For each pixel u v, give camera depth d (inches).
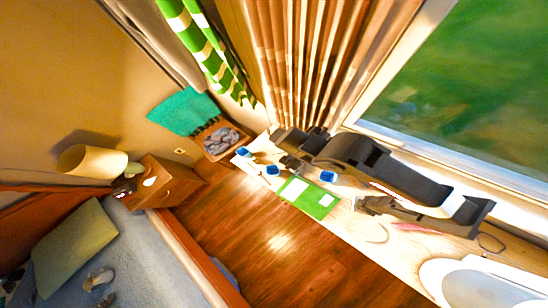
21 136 28.75
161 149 52.96
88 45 25.96
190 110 43.66
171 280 34.71
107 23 25.55
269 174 29.41
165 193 47.40
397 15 6.42
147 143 47.57
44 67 24.71
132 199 42.60
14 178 32.67
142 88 35.77
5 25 20.25
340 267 43.94
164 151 54.52
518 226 17.73
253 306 45.89
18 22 20.66
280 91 17.15
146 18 20.71
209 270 42.93
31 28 21.57
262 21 10.20
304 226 50.19
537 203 16.26
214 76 22.07
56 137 32.18
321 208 25.62
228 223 57.13
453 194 8.57
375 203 17.24
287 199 27.60
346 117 23.13
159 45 22.96
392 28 6.77
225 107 51.09
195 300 33.78
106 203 46.11
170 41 24.14
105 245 38.91
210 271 42.82
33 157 32.15
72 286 38.66
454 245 20.84
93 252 37.36
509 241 19.68
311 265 45.88
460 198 8.78
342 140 8.54
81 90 29.42
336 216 25.72
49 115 29.10
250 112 40.07
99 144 38.70
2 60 21.93
